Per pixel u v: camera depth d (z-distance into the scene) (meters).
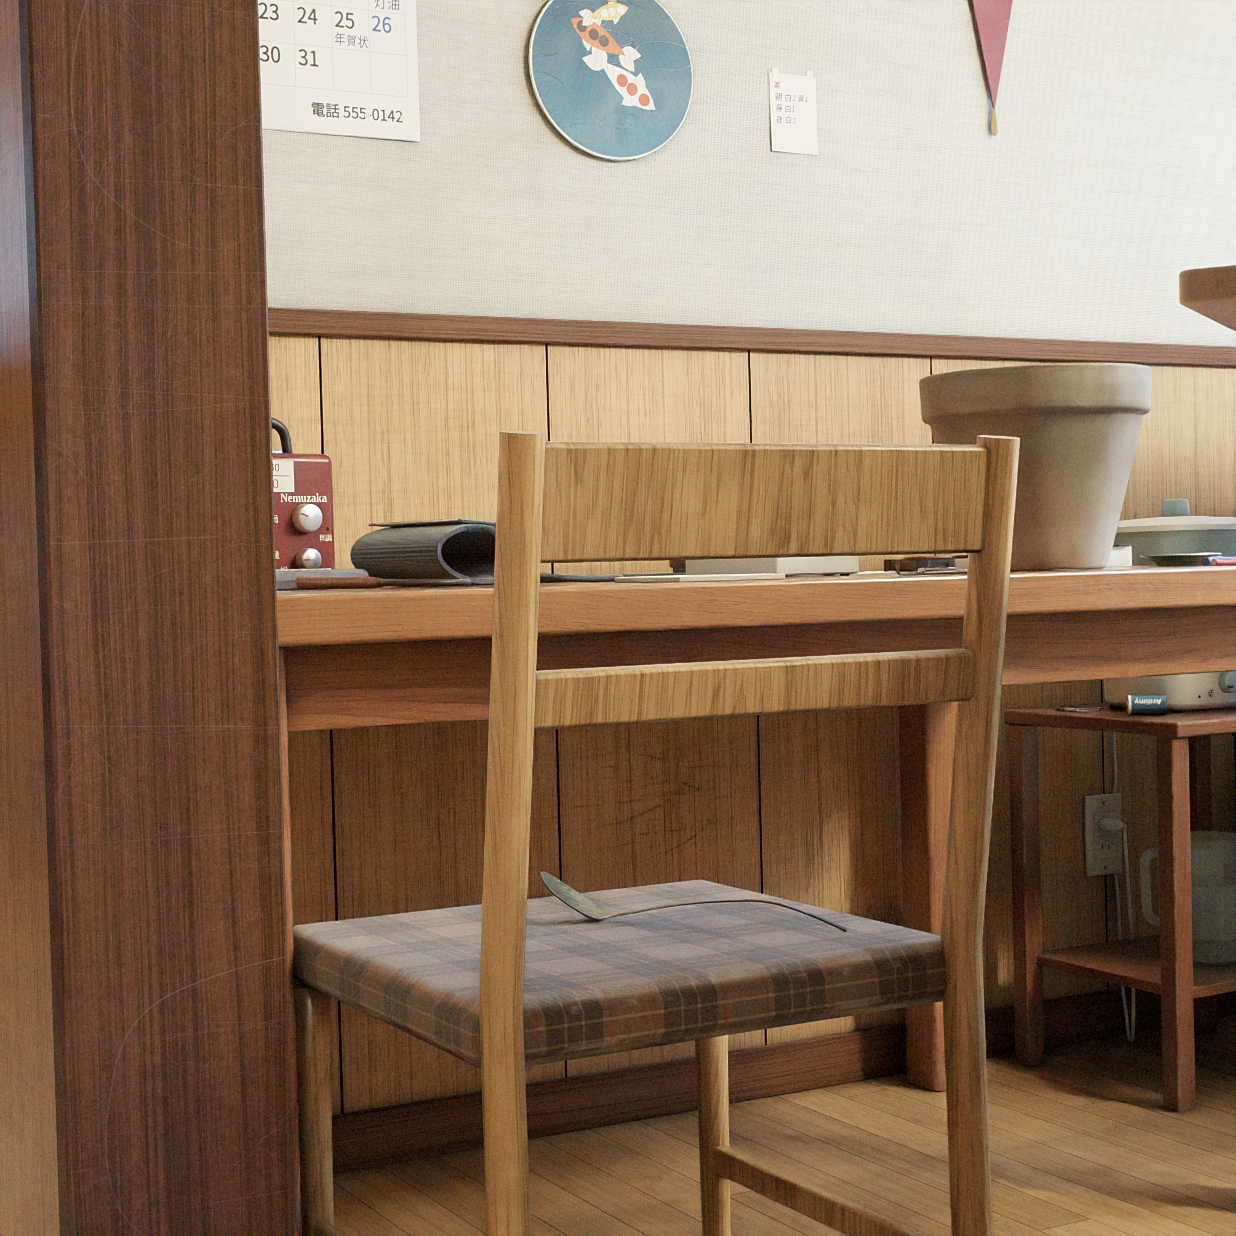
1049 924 3.114
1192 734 2.713
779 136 2.859
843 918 1.697
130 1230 1.218
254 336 1.250
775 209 2.860
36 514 1.210
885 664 1.490
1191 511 3.248
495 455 2.654
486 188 2.644
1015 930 3.005
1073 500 2.126
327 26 2.534
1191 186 3.241
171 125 1.223
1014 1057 3.047
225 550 1.242
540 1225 2.323
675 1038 1.464
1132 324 3.184
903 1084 2.906
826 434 2.906
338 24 2.540
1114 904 3.177
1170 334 3.222
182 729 1.230
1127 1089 2.848
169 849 1.227
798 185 2.879
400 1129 2.585
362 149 2.560
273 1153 1.261
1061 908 3.126
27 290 1.263
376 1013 1.551
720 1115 1.903
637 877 2.763
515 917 1.364
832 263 2.908
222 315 1.240
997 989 3.067
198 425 1.233
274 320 2.496
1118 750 3.178
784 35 2.865
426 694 1.752
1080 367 2.090
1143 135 3.191
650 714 1.399
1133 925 3.197
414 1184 2.492
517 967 1.373
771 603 1.848
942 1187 2.425
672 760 2.788
